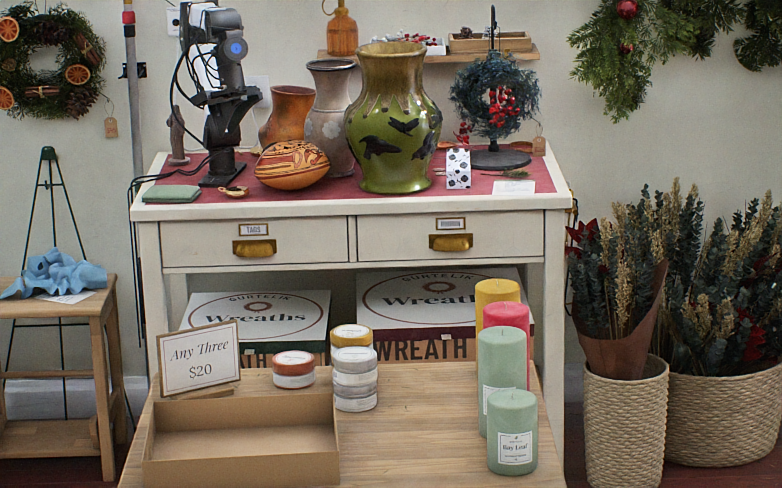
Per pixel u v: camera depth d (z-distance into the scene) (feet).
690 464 13.067
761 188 13.853
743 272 12.891
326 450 7.398
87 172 13.719
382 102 11.931
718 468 13.030
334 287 14.064
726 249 12.853
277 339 12.514
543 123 13.652
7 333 14.146
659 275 12.360
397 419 7.724
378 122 11.884
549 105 13.606
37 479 13.178
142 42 13.392
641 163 13.770
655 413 12.429
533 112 12.678
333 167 12.615
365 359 7.765
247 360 12.545
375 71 11.902
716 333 12.613
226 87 12.031
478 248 12.165
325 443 7.471
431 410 7.814
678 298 12.450
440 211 12.006
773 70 13.545
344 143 12.498
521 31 13.322
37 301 12.819
